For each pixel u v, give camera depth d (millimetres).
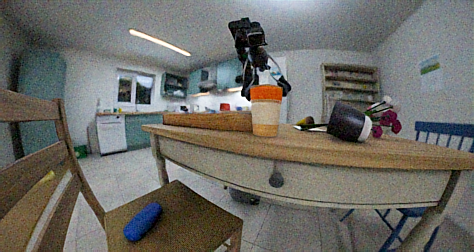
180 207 335
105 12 501
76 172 136
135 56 1842
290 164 213
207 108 3007
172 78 3178
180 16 1095
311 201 194
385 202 101
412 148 75
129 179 976
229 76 2457
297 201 209
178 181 507
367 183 131
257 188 252
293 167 210
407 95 522
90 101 1247
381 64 915
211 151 304
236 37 312
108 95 1602
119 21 760
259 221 691
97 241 216
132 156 1660
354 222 449
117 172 1032
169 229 231
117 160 1359
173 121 424
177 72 3318
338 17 786
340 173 163
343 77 1449
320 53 1699
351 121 158
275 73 1647
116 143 1570
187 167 369
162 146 442
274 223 658
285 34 1518
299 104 2095
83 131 1159
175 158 398
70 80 770
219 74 2588
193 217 299
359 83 1366
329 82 1699
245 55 534
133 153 1814
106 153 1411
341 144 153
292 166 211
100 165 1041
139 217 206
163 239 192
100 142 1267
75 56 723
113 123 1500
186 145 354
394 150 86
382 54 822
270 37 1680
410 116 504
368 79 1160
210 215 319
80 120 1088
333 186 170
